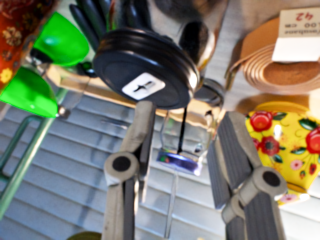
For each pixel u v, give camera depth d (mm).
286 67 221
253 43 184
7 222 798
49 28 271
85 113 925
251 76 212
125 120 884
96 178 805
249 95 311
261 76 209
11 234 778
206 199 717
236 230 104
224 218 122
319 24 152
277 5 168
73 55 312
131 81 135
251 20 189
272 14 177
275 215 80
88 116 916
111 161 89
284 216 662
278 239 74
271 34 170
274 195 87
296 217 656
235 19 194
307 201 667
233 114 123
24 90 245
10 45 183
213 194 133
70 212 773
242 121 120
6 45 180
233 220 109
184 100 136
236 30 205
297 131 251
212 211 701
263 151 269
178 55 111
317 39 149
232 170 107
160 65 106
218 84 310
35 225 776
